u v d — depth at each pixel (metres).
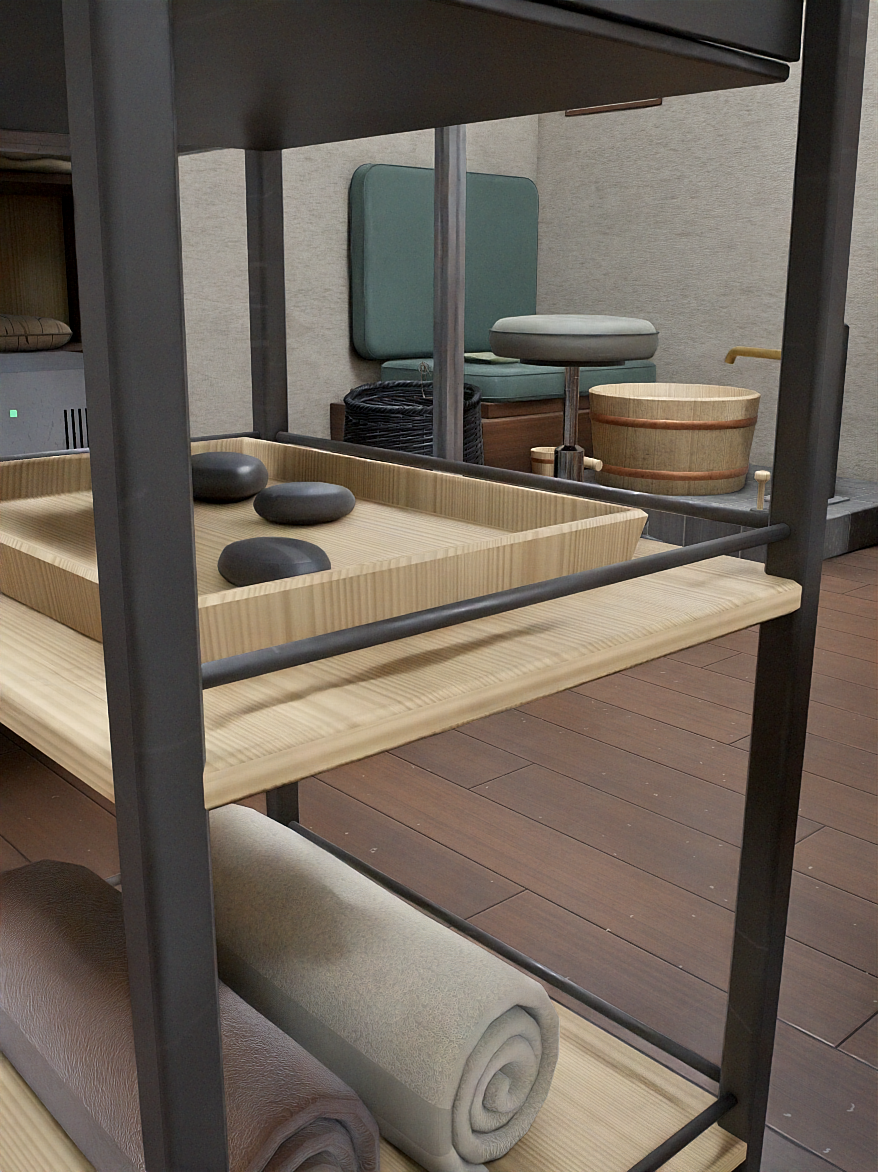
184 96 0.542
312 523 0.597
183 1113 0.338
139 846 0.316
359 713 0.360
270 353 0.814
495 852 1.249
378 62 0.457
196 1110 0.342
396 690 0.381
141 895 0.320
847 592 2.317
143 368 0.284
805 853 1.248
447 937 0.620
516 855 1.243
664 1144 0.567
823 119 0.477
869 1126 0.837
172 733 0.310
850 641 1.997
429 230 3.348
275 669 0.340
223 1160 0.353
